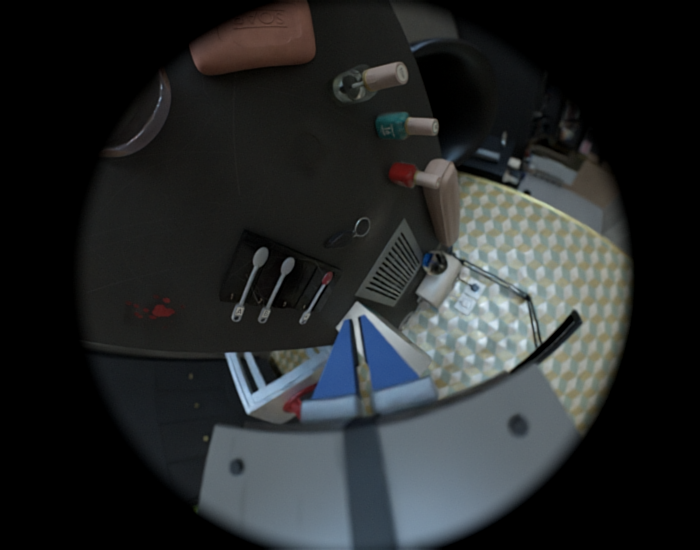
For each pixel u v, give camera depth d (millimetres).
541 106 829
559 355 415
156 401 423
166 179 74
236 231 136
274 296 186
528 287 573
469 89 348
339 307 321
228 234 131
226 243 134
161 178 71
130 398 323
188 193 91
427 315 818
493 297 661
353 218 230
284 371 1257
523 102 910
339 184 186
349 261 272
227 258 141
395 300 519
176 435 377
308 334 297
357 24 74
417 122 134
